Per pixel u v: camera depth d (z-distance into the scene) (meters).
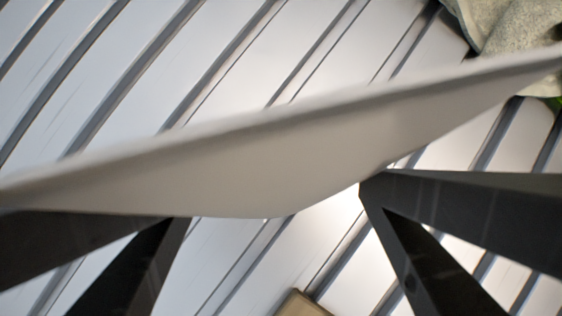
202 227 0.179
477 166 0.196
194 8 0.204
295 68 0.190
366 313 0.177
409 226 0.076
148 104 0.184
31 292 0.171
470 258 0.182
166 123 0.185
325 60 0.191
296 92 0.189
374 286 0.178
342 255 0.191
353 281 0.178
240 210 0.053
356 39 0.193
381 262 0.180
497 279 0.181
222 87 0.187
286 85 0.197
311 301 0.169
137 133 0.183
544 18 0.155
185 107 0.193
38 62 0.185
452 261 0.066
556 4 0.151
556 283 0.182
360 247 0.180
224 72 0.200
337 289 0.178
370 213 0.090
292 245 0.179
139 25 0.189
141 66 0.196
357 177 0.052
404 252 0.070
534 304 0.180
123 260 0.070
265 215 0.074
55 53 0.186
